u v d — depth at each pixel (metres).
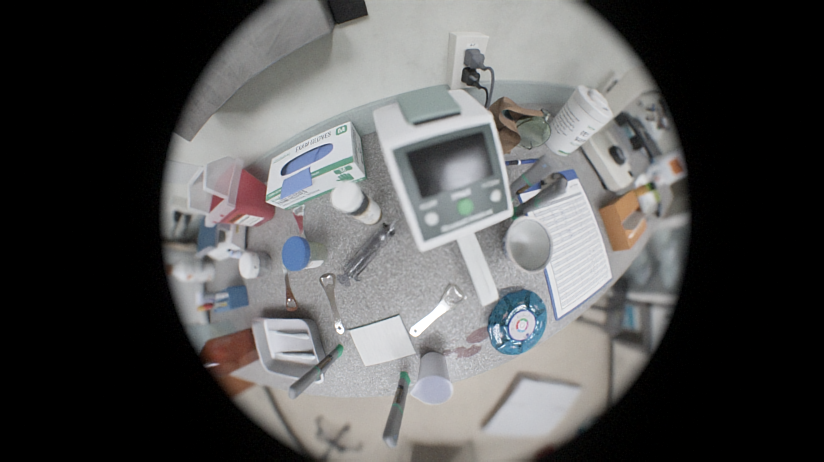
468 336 0.225
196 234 0.298
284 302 0.245
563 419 0.575
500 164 0.191
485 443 0.609
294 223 0.293
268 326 0.226
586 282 0.230
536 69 0.271
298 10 0.059
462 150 0.179
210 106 0.078
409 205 0.188
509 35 0.188
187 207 0.190
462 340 0.224
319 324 0.235
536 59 0.241
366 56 0.192
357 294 0.251
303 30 0.082
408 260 0.266
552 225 0.268
